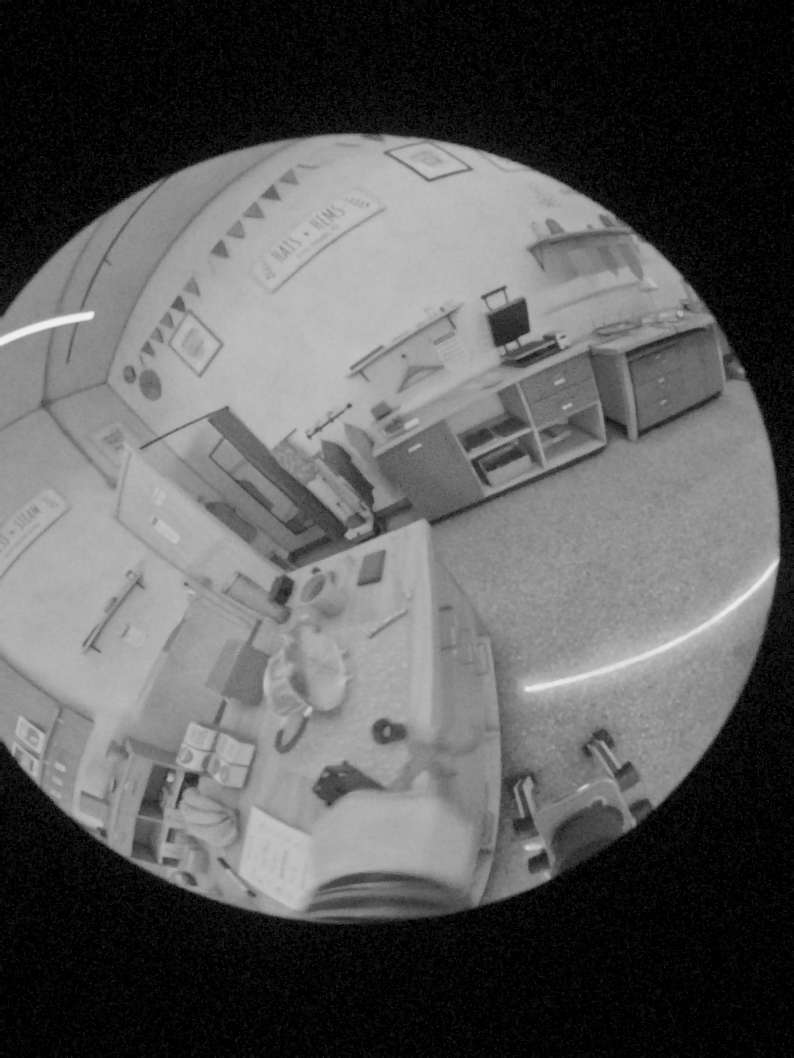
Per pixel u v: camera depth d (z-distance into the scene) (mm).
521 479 1527
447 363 1480
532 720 641
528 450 1613
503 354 1235
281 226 805
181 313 1292
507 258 801
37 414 1005
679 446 735
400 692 311
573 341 1083
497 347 1194
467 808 253
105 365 1505
